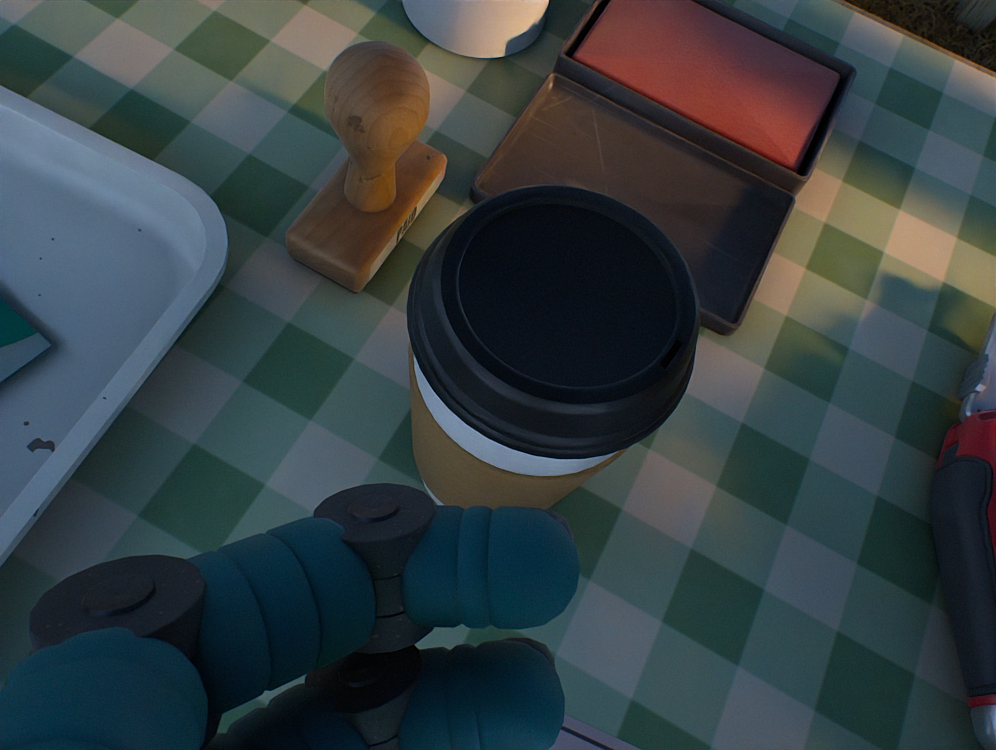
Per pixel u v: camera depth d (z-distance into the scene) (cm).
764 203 34.8
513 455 19.0
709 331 31.9
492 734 10.0
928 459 30.9
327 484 26.9
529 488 20.9
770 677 26.5
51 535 24.9
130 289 28.7
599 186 33.8
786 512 29.1
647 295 19.0
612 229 19.8
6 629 23.7
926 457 30.9
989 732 25.5
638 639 26.3
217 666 8.7
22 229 29.0
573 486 21.9
